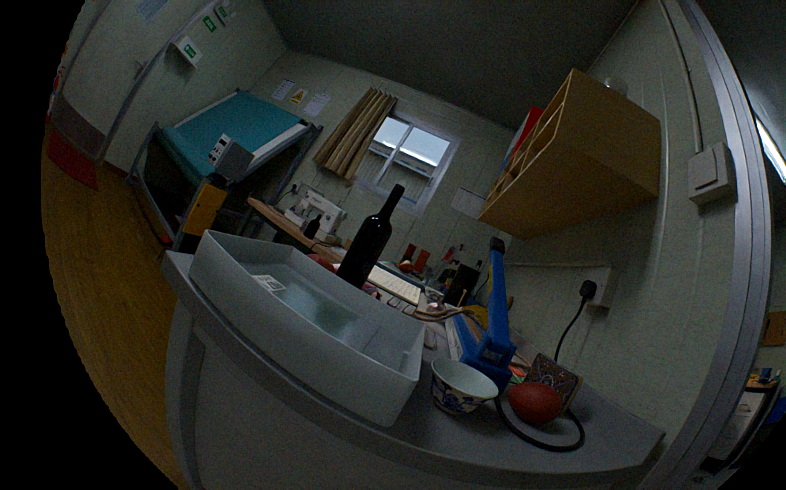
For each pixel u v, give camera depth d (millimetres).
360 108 2123
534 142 658
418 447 130
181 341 142
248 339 155
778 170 735
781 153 664
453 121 2290
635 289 367
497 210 992
